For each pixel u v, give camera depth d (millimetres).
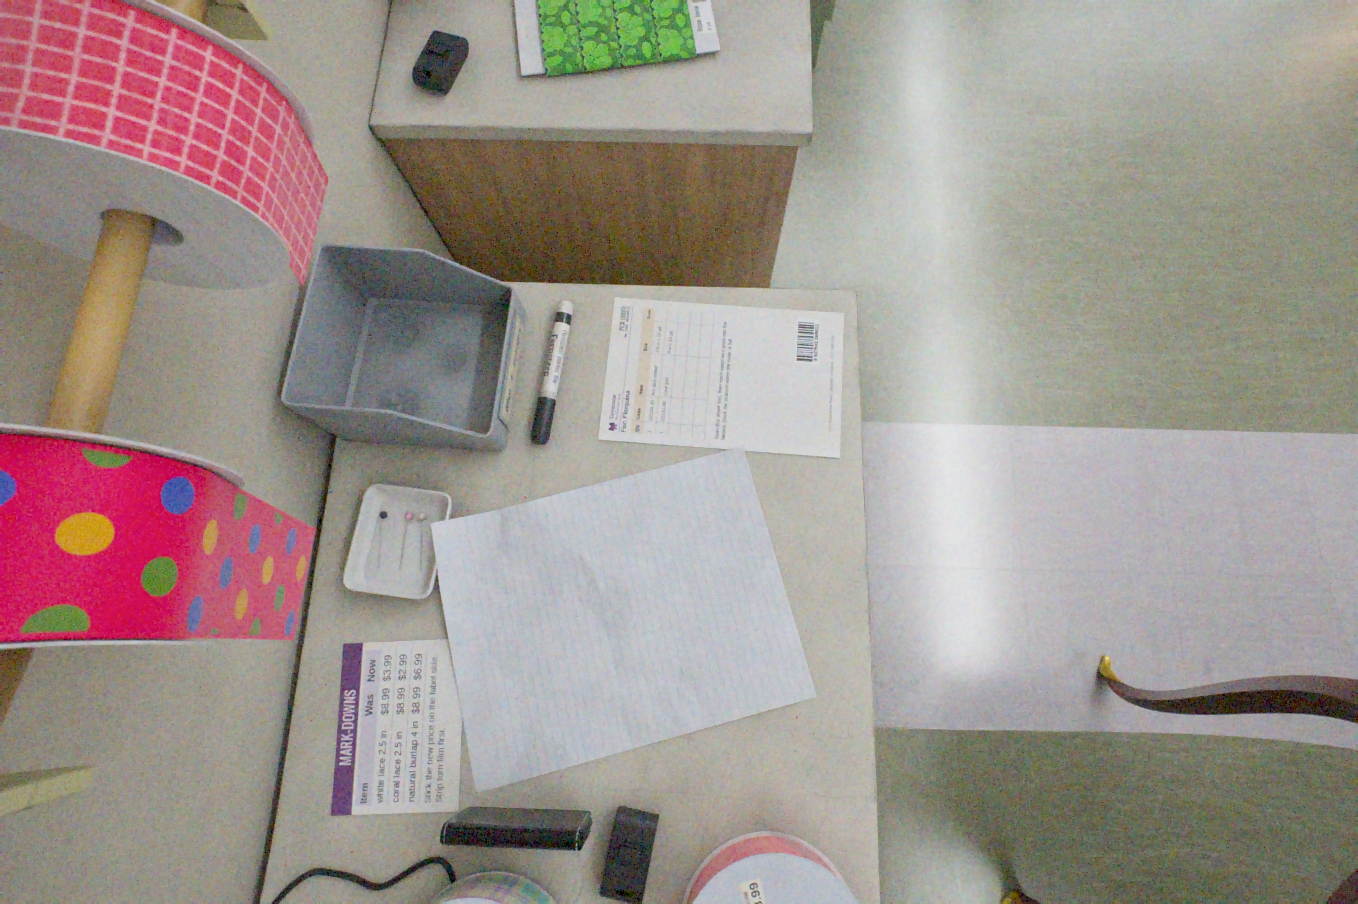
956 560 1495
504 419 629
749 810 571
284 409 595
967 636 1454
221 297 512
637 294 693
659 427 656
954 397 1591
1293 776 1384
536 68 731
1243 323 1635
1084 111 1791
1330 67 1813
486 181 815
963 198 1725
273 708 588
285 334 594
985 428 1571
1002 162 1752
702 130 720
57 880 412
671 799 574
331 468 649
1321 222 1702
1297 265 1673
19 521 236
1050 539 1506
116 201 295
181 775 485
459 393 662
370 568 620
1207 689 1125
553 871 560
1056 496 1530
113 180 282
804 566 622
